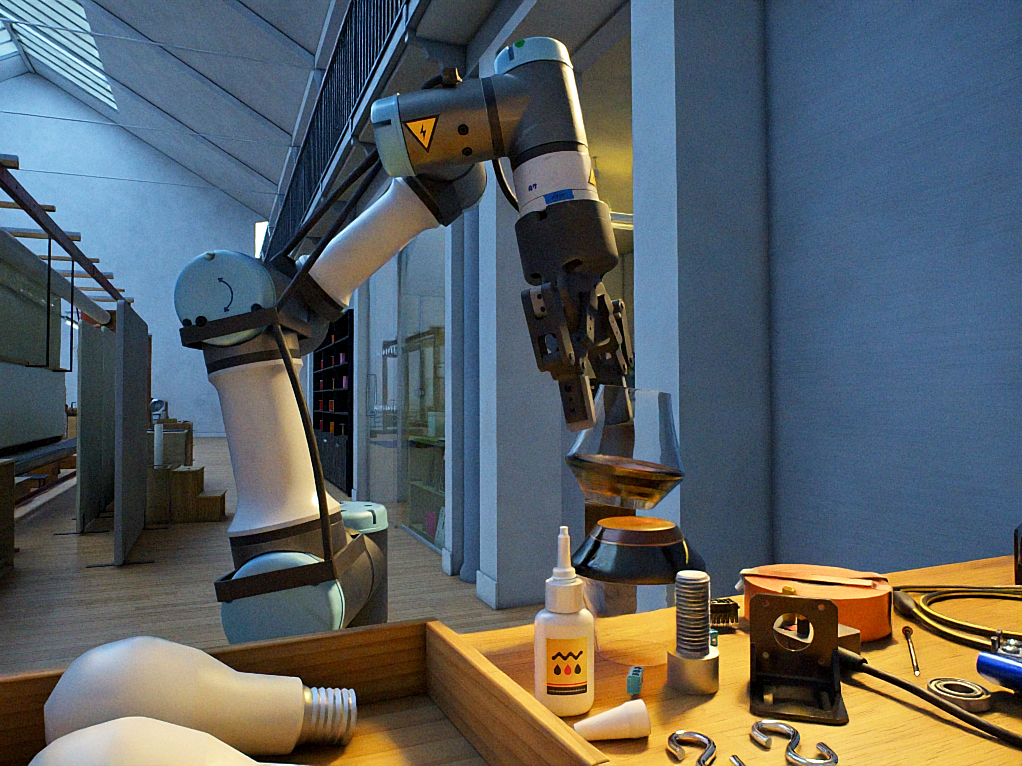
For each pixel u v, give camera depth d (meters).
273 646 0.355
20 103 18.634
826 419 2.112
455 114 0.535
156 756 0.213
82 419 5.574
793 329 2.237
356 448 7.226
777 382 2.300
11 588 3.951
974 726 0.348
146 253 19.748
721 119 2.276
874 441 1.955
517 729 0.285
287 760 0.316
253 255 20.860
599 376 0.576
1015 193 1.603
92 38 14.787
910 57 1.853
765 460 2.309
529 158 0.534
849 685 0.408
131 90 16.495
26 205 5.293
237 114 14.717
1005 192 1.624
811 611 0.409
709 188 2.249
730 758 0.318
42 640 3.092
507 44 3.571
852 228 2.028
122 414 4.447
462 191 0.641
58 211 18.929
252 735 0.302
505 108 0.535
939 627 0.491
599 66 3.854
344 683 0.370
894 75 1.898
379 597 0.673
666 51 2.251
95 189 19.288
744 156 2.308
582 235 0.516
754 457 2.292
